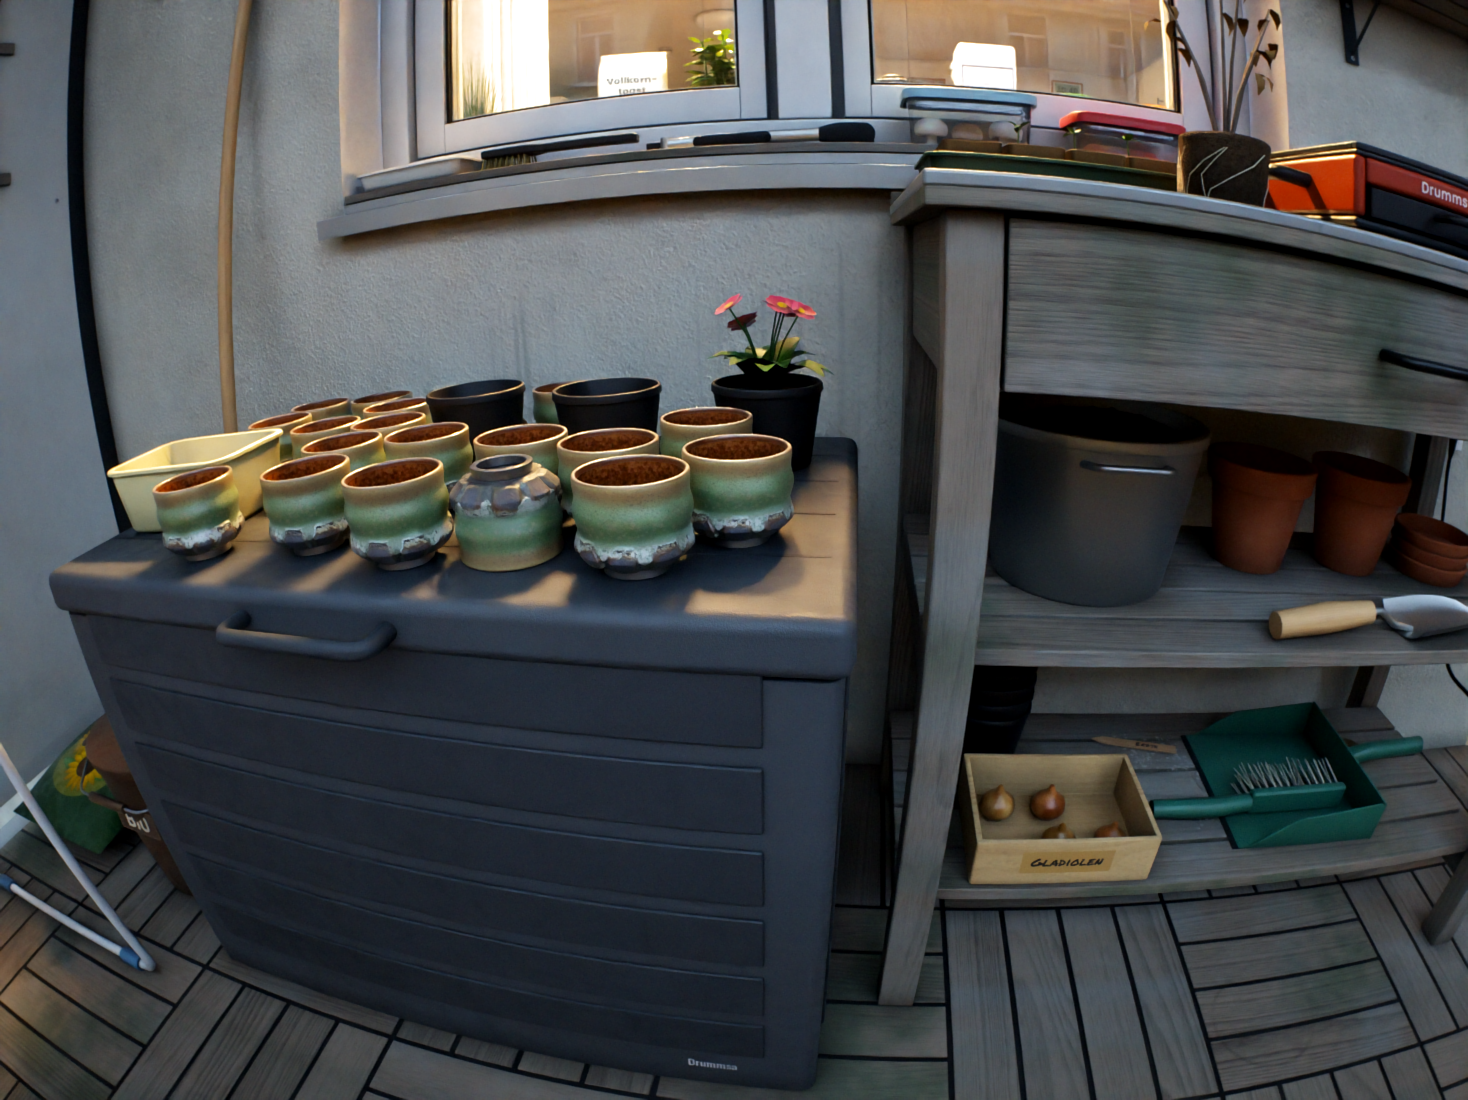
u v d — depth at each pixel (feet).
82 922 2.491
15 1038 1.788
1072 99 2.851
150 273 3.368
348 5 2.765
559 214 3.017
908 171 2.633
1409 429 1.437
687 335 3.150
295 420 2.625
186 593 1.694
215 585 1.687
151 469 1.953
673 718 1.593
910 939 2.304
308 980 2.400
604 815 1.734
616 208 2.978
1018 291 1.524
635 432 1.968
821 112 3.013
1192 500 3.059
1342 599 2.157
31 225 2.856
